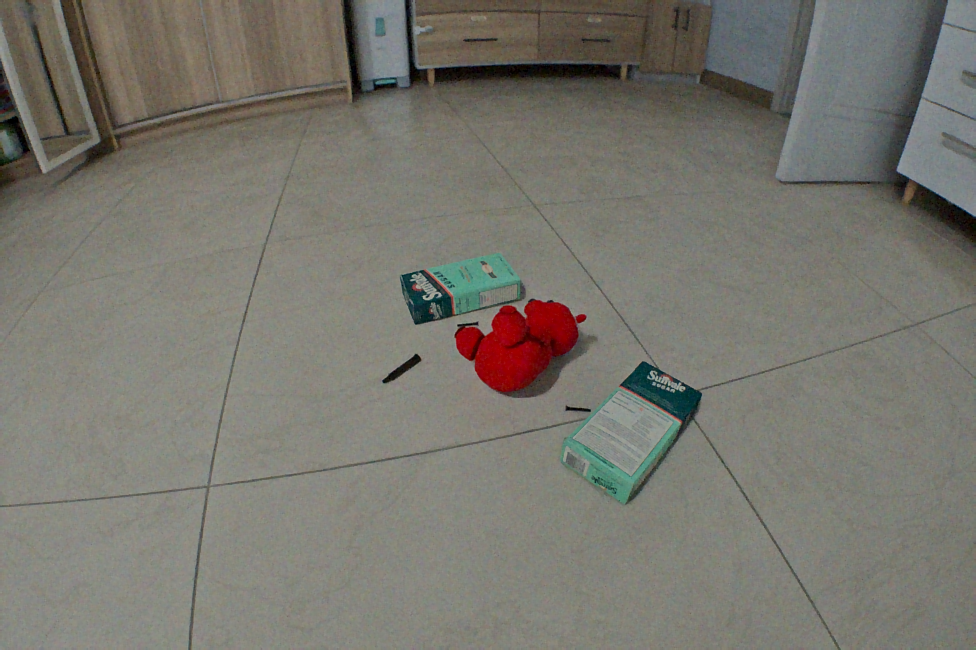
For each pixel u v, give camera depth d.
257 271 0.843
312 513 0.460
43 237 1.065
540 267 0.828
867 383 0.584
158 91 1.714
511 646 0.357
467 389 0.602
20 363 0.634
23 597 0.336
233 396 0.590
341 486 0.488
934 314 0.716
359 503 0.472
